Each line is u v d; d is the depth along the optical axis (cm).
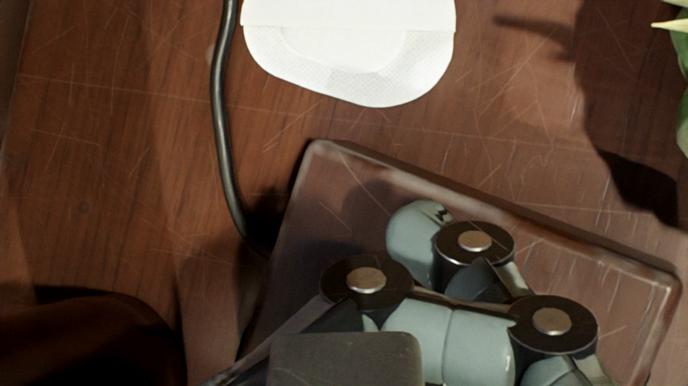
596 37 28.2
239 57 32.7
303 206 28.3
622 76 28.0
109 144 34.9
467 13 29.6
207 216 33.6
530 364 12.1
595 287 25.2
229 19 31.9
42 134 36.0
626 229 28.3
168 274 34.4
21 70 36.2
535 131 29.1
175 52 33.6
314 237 28.2
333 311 12.6
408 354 7.9
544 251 25.7
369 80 30.9
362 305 12.8
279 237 28.7
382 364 7.7
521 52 29.1
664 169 27.8
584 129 28.5
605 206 28.5
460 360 12.5
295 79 31.9
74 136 35.5
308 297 28.4
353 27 30.8
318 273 28.2
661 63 27.6
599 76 28.3
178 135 33.8
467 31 29.7
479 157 29.8
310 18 31.3
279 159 32.4
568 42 28.6
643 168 28.0
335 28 31.1
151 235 34.5
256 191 32.8
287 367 7.8
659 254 28.0
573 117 28.6
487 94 29.6
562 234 25.7
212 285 33.7
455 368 12.5
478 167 29.8
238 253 33.2
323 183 28.0
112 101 34.8
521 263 25.9
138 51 34.2
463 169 30.0
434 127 30.3
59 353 28.0
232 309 33.5
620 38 28.0
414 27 30.0
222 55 32.2
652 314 24.7
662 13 27.5
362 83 31.0
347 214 27.8
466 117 29.9
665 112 27.6
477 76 29.7
